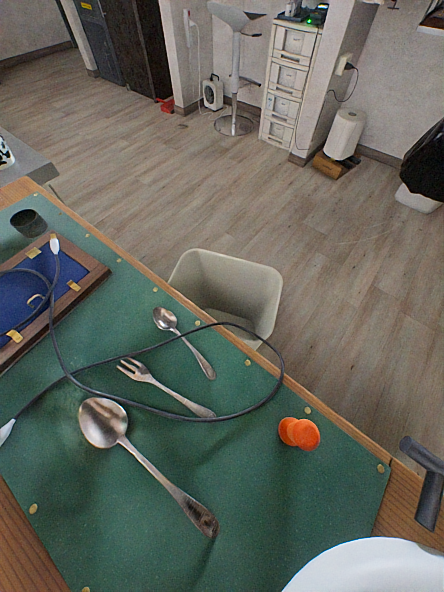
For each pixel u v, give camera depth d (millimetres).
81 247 409
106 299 357
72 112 2402
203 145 2100
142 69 2300
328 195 1761
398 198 1706
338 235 1556
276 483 247
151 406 283
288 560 219
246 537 226
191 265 918
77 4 2289
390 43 1502
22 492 242
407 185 1548
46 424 273
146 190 1782
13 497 243
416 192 1541
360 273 1402
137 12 1943
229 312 1226
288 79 1696
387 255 1472
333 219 1632
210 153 2037
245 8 1849
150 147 2080
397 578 99
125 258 401
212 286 1053
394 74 1585
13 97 2569
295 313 1267
